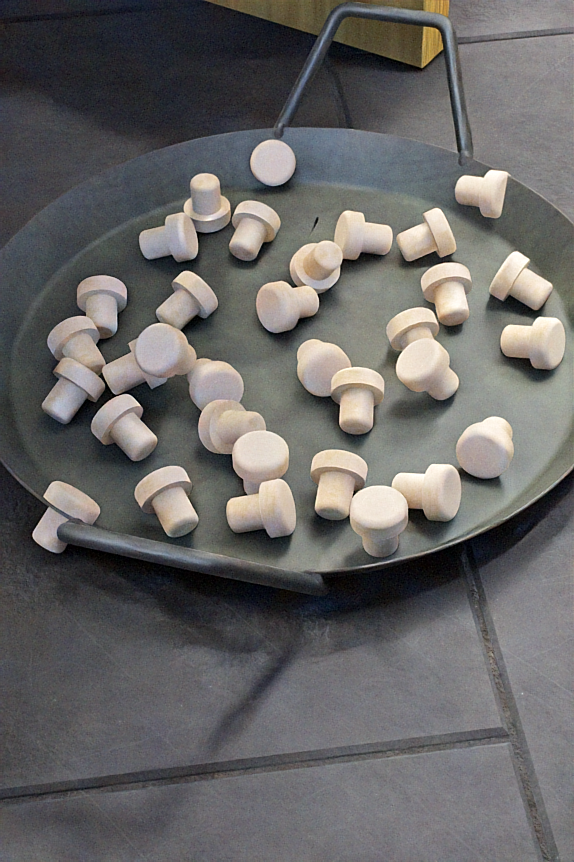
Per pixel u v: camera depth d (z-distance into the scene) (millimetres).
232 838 718
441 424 902
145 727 762
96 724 764
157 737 758
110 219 1037
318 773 742
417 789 734
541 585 819
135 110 1155
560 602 811
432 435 896
